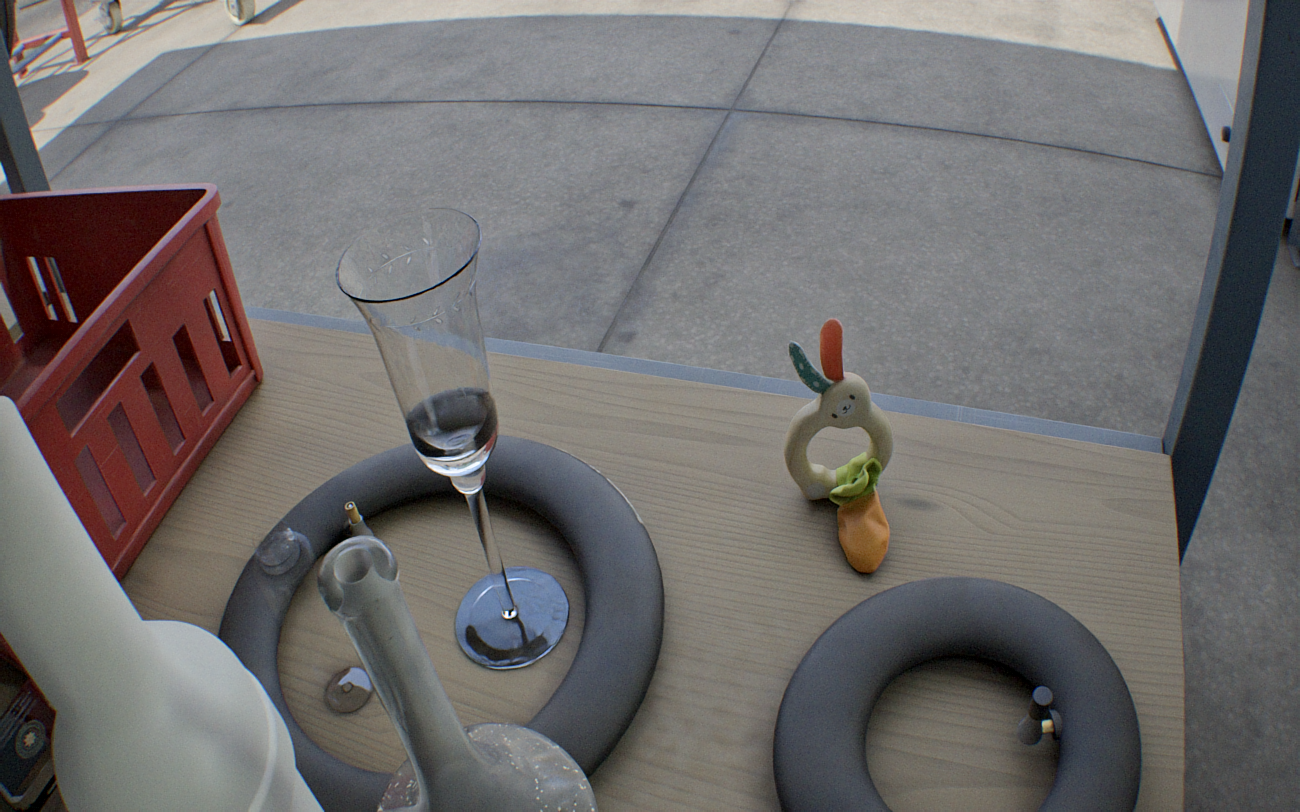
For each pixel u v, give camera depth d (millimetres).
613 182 1404
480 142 1563
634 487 644
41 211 766
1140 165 1322
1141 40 1702
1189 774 639
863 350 1066
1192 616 748
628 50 1791
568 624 567
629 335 1130
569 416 702
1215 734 659
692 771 487
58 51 2882
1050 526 575
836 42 1732
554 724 490
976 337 1062
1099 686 459
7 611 229
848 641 507
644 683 512
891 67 1628
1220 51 1220
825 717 474
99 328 568
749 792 474
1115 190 1272
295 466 694
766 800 469
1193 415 581
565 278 1232
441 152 1556
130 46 2592
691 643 548
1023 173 1322
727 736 500
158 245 624
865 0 1902
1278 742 636
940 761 471
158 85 2179
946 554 572
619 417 696
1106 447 617
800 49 1717
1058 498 591
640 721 513
